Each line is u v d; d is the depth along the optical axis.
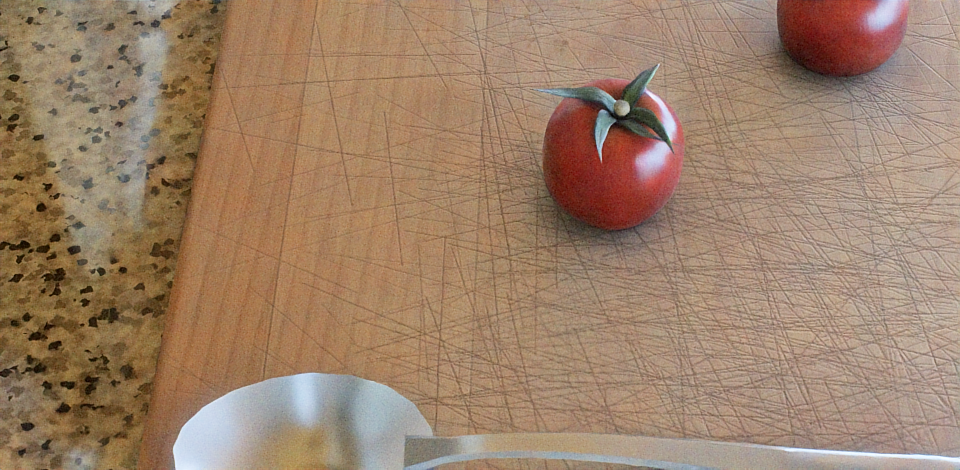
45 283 0.398
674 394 0.343
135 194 0.416
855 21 0.382
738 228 0.372
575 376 0.347
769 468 0.319
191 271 0.370
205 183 0.387
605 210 0.361
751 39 0.411
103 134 0.429
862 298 0.358
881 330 0.352
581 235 0.372
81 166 0.422
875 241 0.368
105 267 0.401
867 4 0.382
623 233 0.372
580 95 0.359
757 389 0.344
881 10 0.383
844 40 0.385
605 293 0.361
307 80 0.407
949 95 0.396
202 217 0.380
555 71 0.406
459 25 0.418
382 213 0.379
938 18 0.413
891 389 0.342
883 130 0.390
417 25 0.419
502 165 0.387
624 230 0.373
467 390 0.346
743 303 0.358
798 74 0.403
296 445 0.333
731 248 0.368
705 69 0.405
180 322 0.360
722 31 0.413
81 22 0.458
